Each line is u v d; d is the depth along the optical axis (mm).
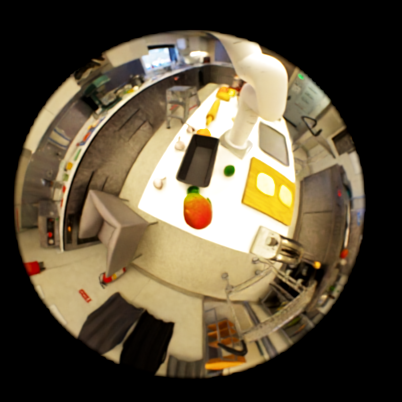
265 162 373
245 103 165
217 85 1690
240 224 356
